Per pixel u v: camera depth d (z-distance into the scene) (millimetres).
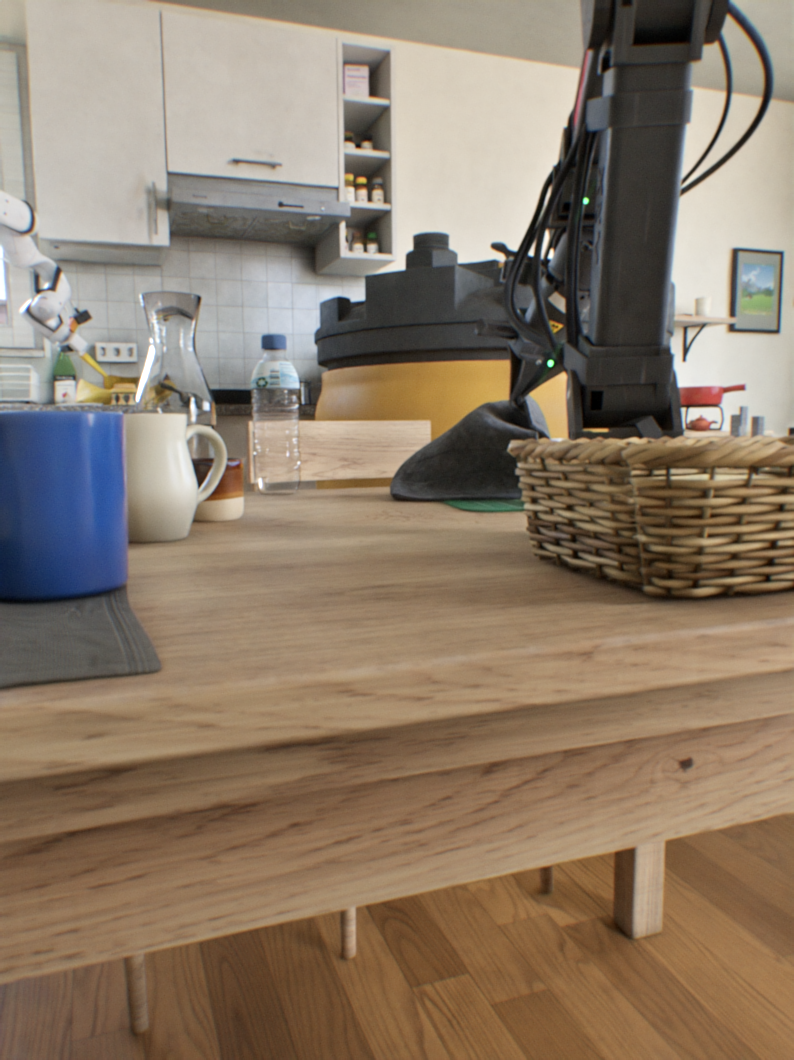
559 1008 1175
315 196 2912
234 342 3198
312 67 2839
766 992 1203
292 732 297
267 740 295
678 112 539
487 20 3135
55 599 411
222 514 779
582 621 372
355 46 2891
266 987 1225
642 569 413
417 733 348
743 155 3914
